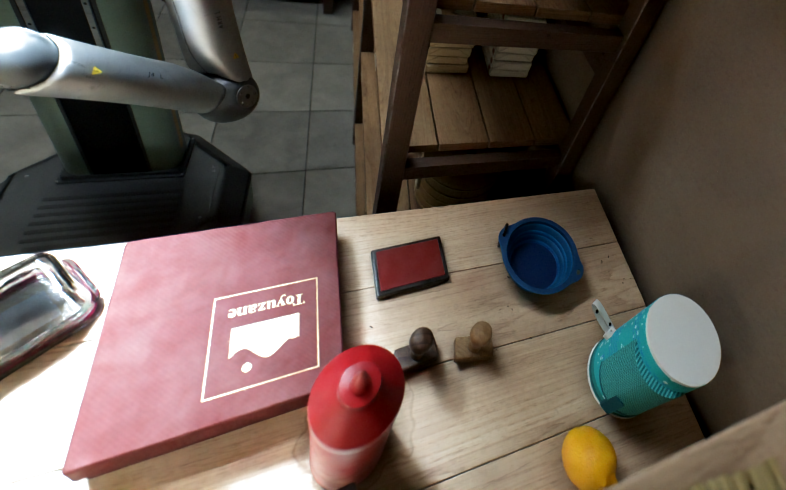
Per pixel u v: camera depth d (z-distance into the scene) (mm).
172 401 450
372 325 606
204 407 455
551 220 830
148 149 1148
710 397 660
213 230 578
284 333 523
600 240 833
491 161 917
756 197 600
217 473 460
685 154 721
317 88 1938
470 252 730
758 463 256
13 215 1040
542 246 779
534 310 695
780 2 577
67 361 484
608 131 921
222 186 1253
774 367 569
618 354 575
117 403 436
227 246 570
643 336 535
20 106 1469
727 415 632
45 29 884
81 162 1110
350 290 629
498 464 542
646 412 640
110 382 445
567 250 758
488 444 553
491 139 929
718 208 657
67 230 1053
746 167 616
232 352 494
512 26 702
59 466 430
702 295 680
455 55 1006
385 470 504
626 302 757
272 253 582
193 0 716
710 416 659
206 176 1254
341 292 624
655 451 608
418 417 549
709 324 563
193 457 463
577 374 647
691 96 713
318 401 385
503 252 701
